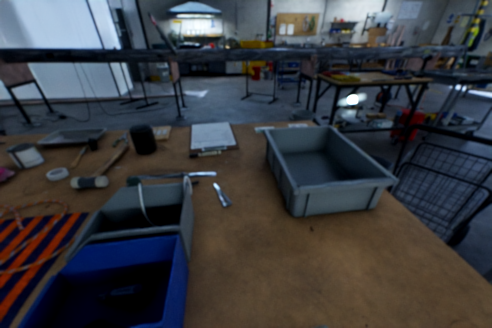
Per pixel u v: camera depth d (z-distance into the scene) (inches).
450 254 19.87
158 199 21.81
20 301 16.44
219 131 43.74
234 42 282.43
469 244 62.93
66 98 192.87
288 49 144.71
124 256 16.05
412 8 309.40
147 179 29.85
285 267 18.70
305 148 35.94
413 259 19.39
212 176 30.43
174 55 134.85
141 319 15.22
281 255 19.71
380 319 15.36
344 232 21.96
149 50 133.68
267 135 31.28
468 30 230.42
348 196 22.98
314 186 21.00
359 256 19.61
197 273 18.23
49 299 14.98
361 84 93.45
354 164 28.24
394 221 23.25
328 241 21.02
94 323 14.30
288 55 146.17
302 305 16.10
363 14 304.77
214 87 239.27
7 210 24.07
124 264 16.57
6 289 17.19
